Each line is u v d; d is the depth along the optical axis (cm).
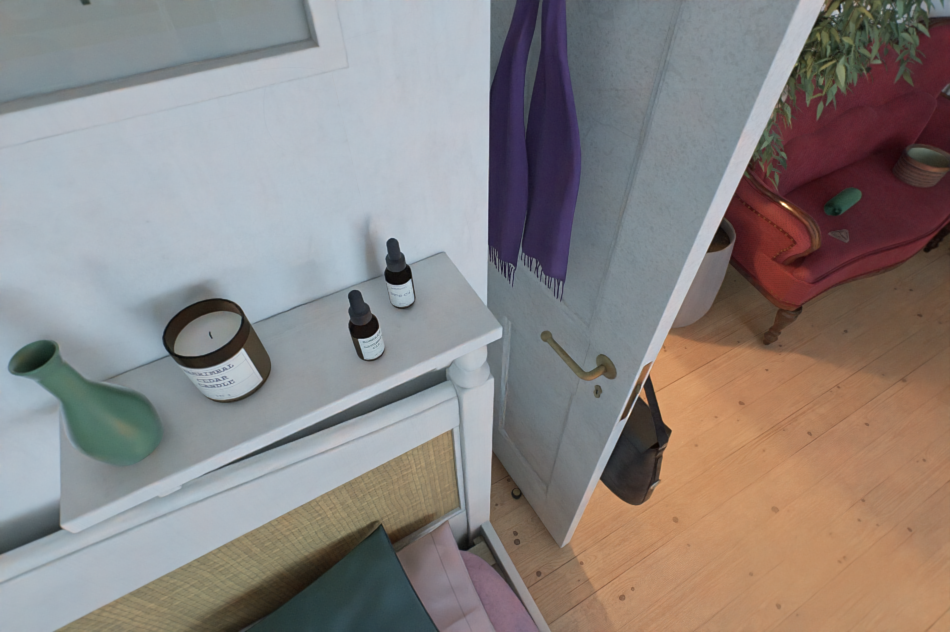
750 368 215.5
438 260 67.8
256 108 44.5
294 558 98.7
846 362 217.2
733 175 55.4
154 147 42.5
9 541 65.4
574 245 85.7
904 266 255.6
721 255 196.6
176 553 73.0
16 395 51.8
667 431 105.6
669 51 53.8
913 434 194.9
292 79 41.6
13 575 59.3
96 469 48.8
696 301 211.2
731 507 177.1
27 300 45.8
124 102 36.9
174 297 53.2
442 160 58.5
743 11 45.4
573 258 87.6
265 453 72.1
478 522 136.8
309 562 103.8
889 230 202.5
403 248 65.0
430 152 56.9
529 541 170.2
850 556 166.3
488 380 83.5
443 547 113.7
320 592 96.1
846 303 239.4
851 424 197.8
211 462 49.8
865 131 221.0
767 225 188.9
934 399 204.9
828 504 177.5
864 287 246.2
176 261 50.5
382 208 58.9
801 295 194.0
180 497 66.3
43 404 54.1
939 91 230.3
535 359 121.3
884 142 235.8
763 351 221.3
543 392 124.9
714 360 218.4
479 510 129.8
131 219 45.6
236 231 51.6
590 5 60.9
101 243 45.7
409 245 65.2
